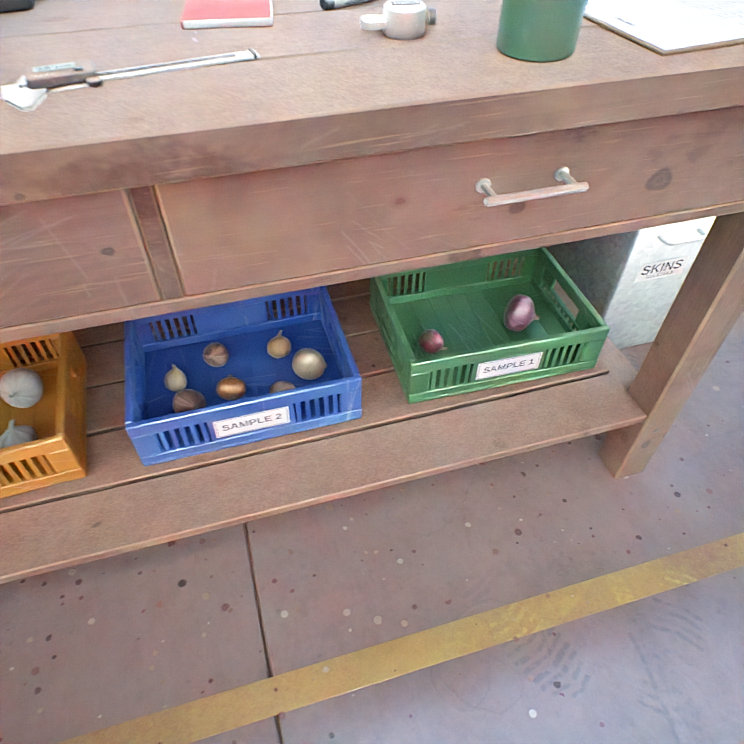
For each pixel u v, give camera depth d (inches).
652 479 50.53
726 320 37.63
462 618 42.37
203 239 23.20
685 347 39.08
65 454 37.74
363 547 46.11
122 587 43.83
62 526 37.74
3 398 42.15
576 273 59.10
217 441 40.70
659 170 27.38
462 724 37.76
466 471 51.02
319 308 49.60
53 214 20.82
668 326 40.22
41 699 38.65
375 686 39.27
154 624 41.99
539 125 22.26
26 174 18.30
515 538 46.69
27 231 20.99
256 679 39.53
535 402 45.09
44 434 41.94
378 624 42.05
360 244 25.53
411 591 43.72
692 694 39.01
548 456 52.14
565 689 39.19
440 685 39.33
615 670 40.01
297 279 26.03
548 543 46.41
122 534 37.37
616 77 21.84
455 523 47.58
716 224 34.61
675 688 39.26
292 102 20.15
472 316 50.88
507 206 26.34
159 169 19.36
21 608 42.73
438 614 42.56
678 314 39.08
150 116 19.33
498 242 27.96
